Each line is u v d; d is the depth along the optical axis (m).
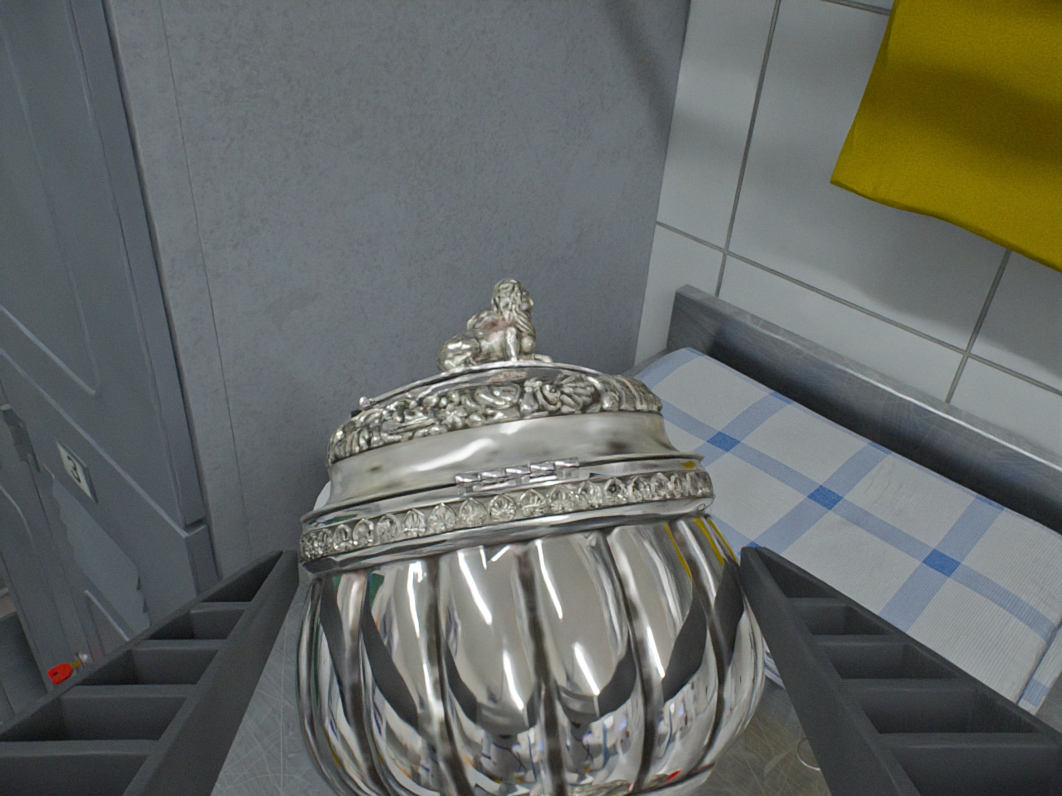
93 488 0.663
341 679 0.150
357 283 0.563
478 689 0.140
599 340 0.802
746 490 0.620
